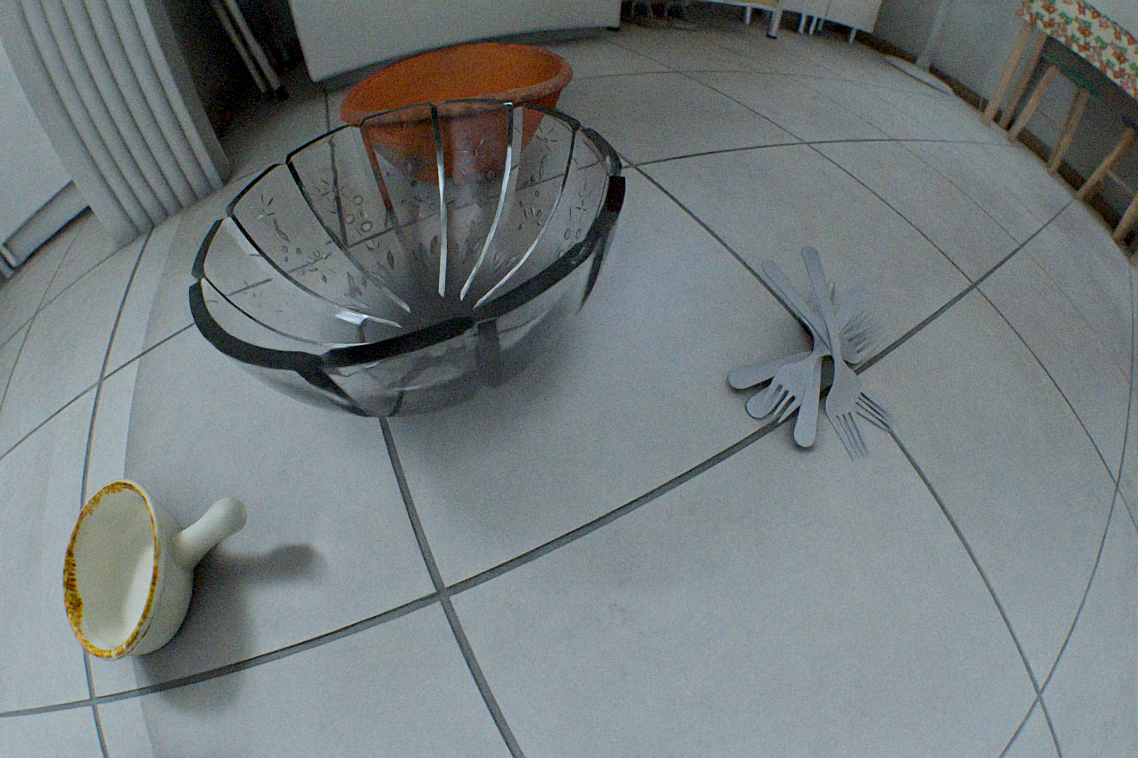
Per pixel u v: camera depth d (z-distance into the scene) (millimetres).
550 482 255
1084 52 408
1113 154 541
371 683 188
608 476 257
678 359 304
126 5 196
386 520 240
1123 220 597
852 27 1323
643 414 280
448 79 437
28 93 165
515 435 271
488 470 258
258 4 628
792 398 287
